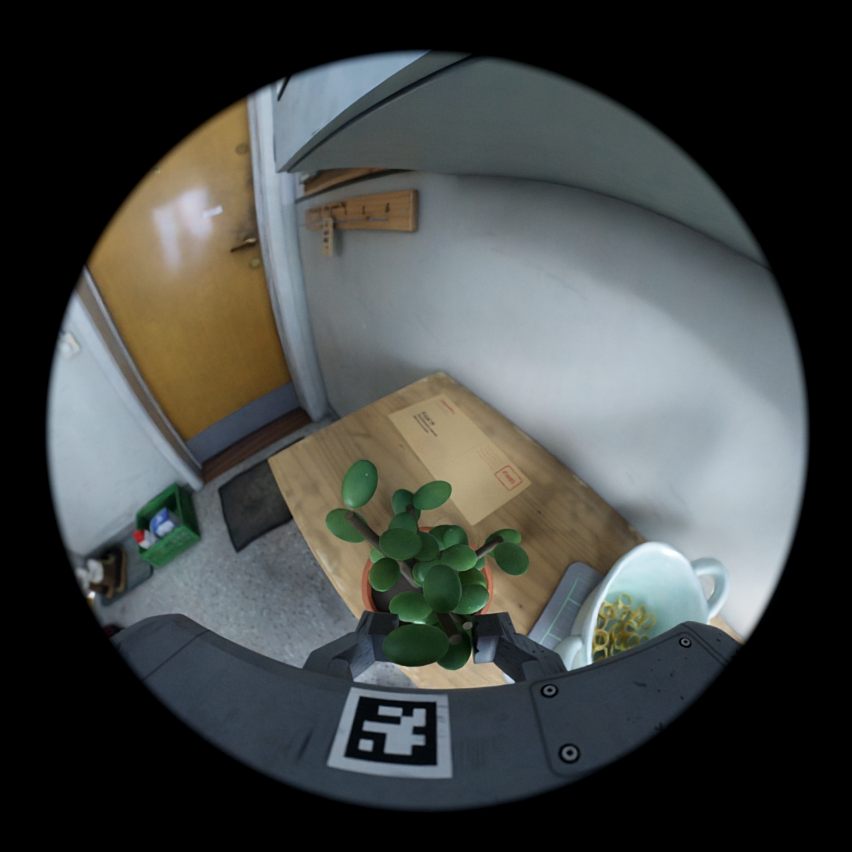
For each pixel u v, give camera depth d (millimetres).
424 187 303
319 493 335
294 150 96
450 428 421
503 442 408
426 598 100
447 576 103
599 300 227
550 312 288
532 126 58
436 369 541
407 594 118
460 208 289
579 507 331
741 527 142
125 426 626
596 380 281
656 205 97
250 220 696
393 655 63
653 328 189
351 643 68
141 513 787
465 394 480
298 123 75
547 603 244
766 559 107
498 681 183
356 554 284
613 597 227
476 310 383
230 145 381
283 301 952
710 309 123
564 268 239
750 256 63
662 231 124
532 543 299
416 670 195
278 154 115
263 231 754
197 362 924
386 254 471
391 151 129
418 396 470
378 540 130
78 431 418
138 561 712
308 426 1483
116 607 489
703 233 89
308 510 317
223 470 1219
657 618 184
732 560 152
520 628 226
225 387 1123
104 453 560
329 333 964
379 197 362
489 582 191
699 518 200
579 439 342
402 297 508
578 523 315
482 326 391
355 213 440
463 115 59
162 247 479
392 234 424
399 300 521
